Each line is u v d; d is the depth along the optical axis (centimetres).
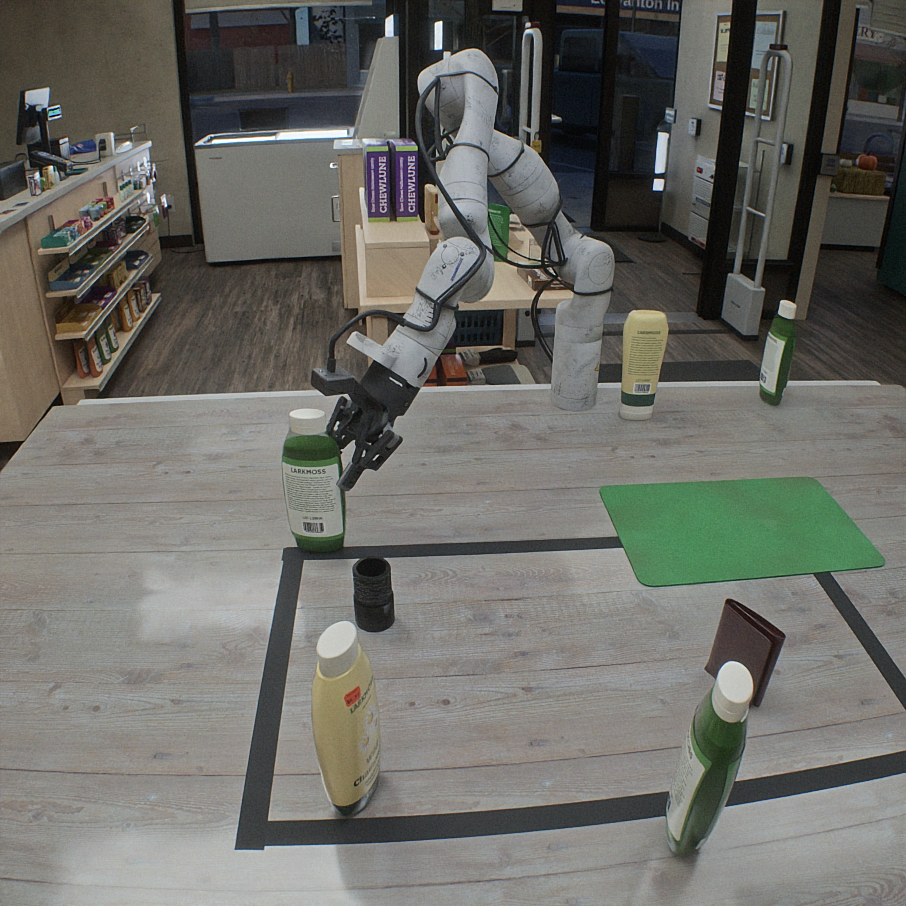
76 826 66.0
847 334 418.6
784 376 151.7
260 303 440.6
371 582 89.3
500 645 91.3
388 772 74.5
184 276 492.8
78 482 121.4
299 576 102.0
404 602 98.0
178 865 63.6
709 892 62.2
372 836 67.8
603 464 129.7
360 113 461.6
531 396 152.8
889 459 132.8
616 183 600.5
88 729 76.9
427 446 134.2
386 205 223.4
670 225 601.9
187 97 517.5
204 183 480.2
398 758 76.2
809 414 148.6
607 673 87.2
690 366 364.8
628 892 62.7
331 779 65.2
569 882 63.7
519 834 68.3
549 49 343.0
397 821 69.4
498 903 61.9
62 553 104.3
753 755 76.0
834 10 347.0
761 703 82.5
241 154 474.9
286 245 510.5
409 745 77.7
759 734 78.5
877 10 537.6
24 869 61.1
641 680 86.2
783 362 151.8
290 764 74.9
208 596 97.7
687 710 82.0
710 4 486.0
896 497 121.3
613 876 64.2
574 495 121.0
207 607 95.8
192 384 339.9
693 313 436.7
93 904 59.0
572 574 103.6
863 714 80.2
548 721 80.9
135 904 59.6
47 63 477.0
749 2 341.5
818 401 154.2
